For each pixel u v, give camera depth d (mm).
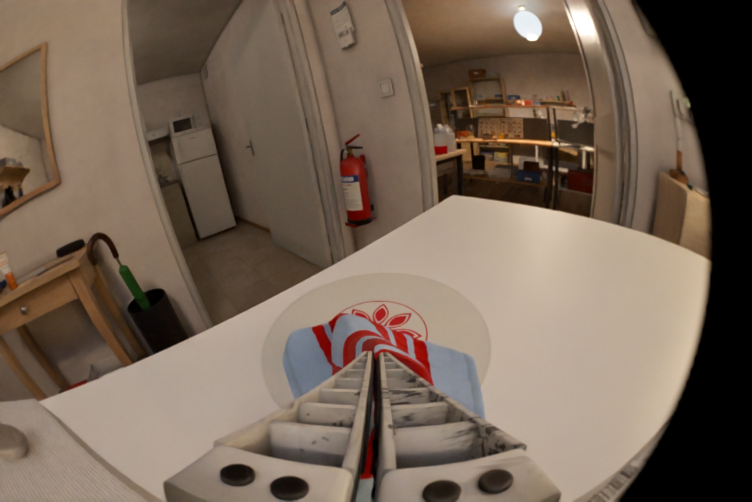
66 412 154
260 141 2034
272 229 2516
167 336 948
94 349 937
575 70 1922
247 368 221
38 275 556
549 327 154
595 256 194
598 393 67
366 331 154
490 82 3768
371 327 176
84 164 799
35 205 687
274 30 1271
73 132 731
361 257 387
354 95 1245
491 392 131
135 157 928
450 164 1633
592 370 87
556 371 112
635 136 208
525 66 2892
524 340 157
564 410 80
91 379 774
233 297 1792
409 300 261
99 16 596
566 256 227
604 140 494
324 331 238
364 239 1658
